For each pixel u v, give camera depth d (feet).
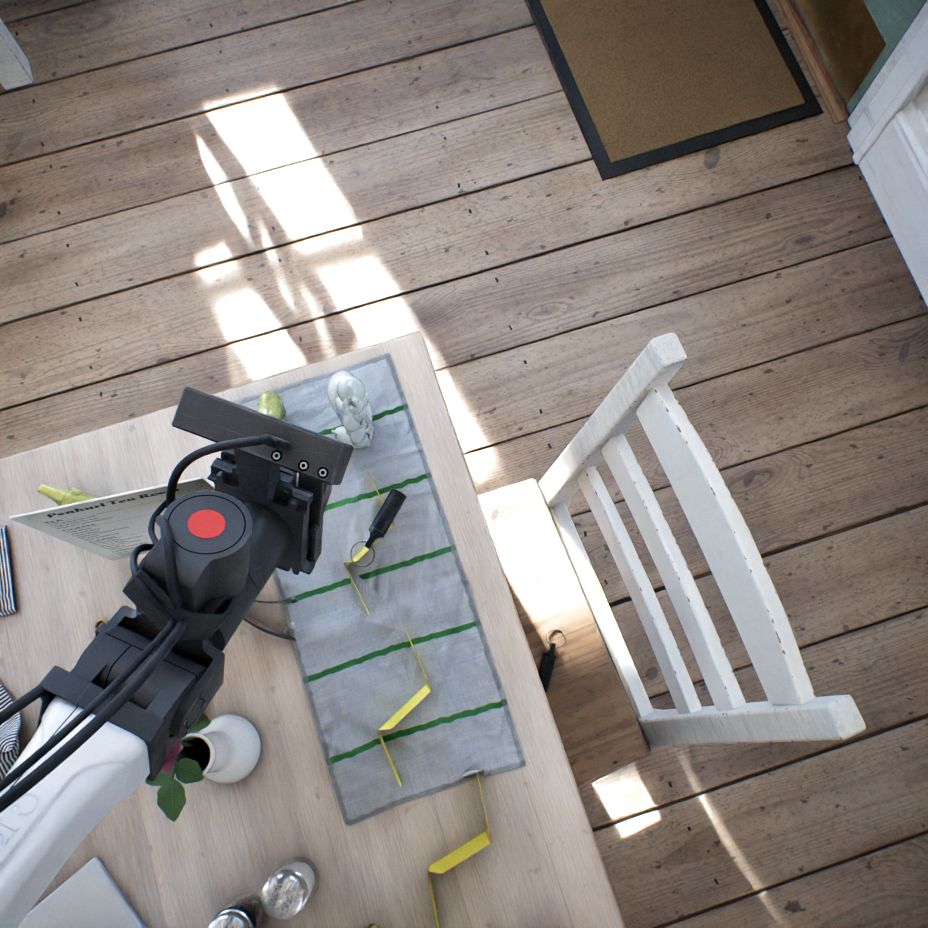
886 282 5.901
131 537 2.678
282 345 5.783
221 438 2.065
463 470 3.028
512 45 6.374
